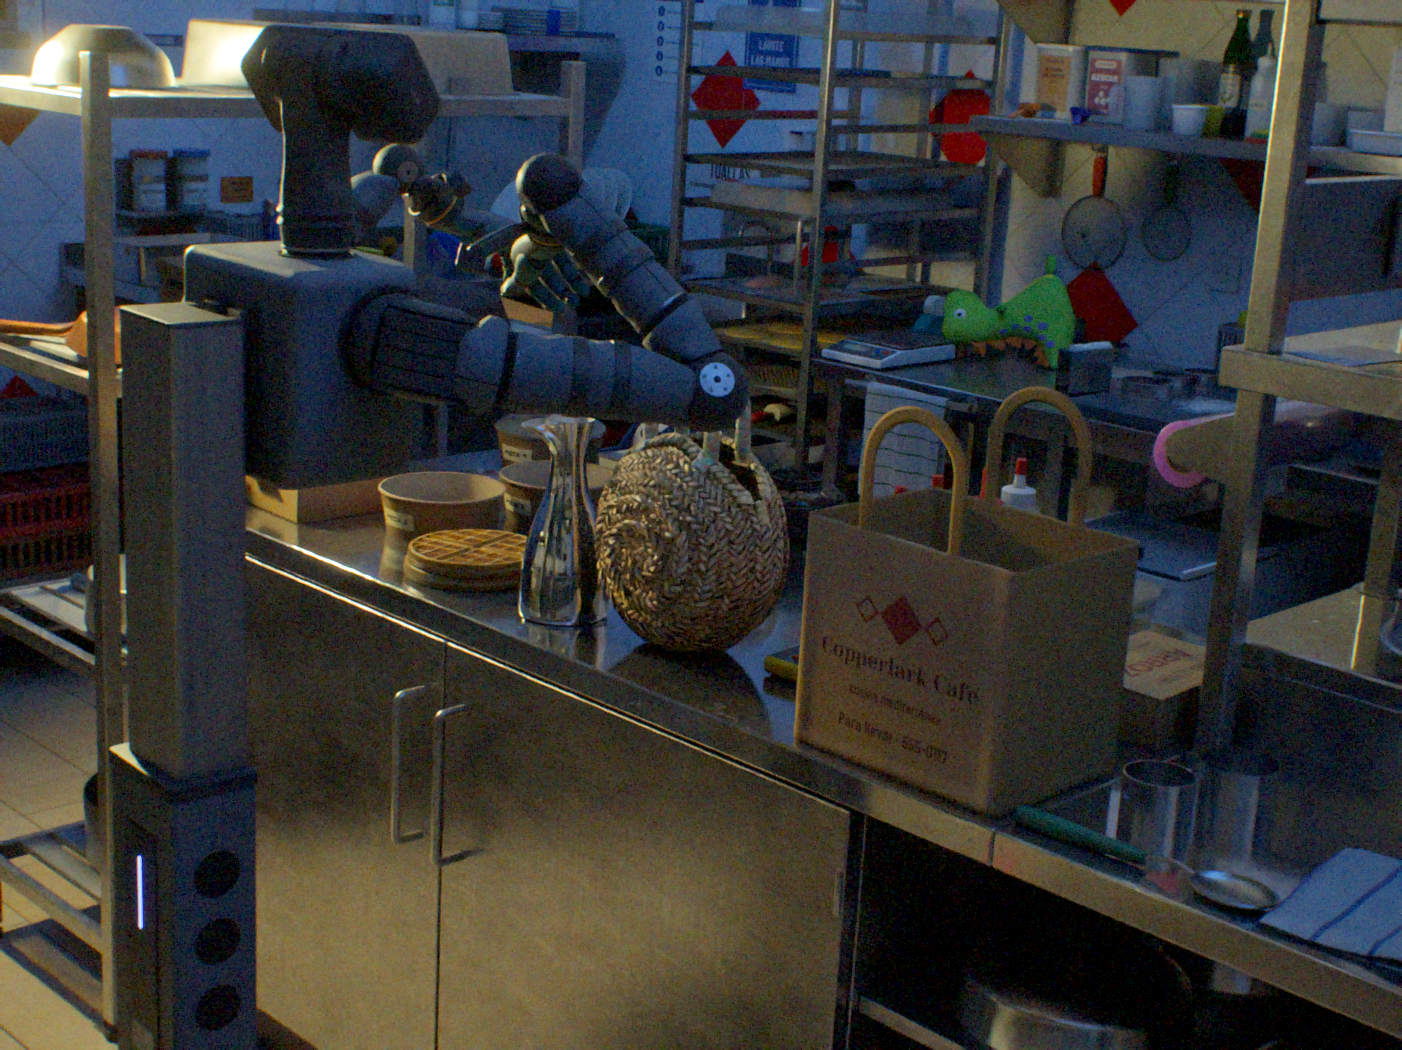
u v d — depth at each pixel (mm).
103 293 2825
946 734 1961
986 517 2144
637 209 5977
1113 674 2028
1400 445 2266
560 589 2433
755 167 4679
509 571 2564
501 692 2430
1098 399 4102
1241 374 2019
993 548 2143
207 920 2012
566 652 2351
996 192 5033
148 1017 2058
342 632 2661
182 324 1859
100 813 3036
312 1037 2866
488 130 5952
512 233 1988
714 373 1918
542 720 2381
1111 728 2047
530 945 2462
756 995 2181
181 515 1903
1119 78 4547
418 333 1841
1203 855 1878
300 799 2797
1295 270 2000
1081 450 2044
